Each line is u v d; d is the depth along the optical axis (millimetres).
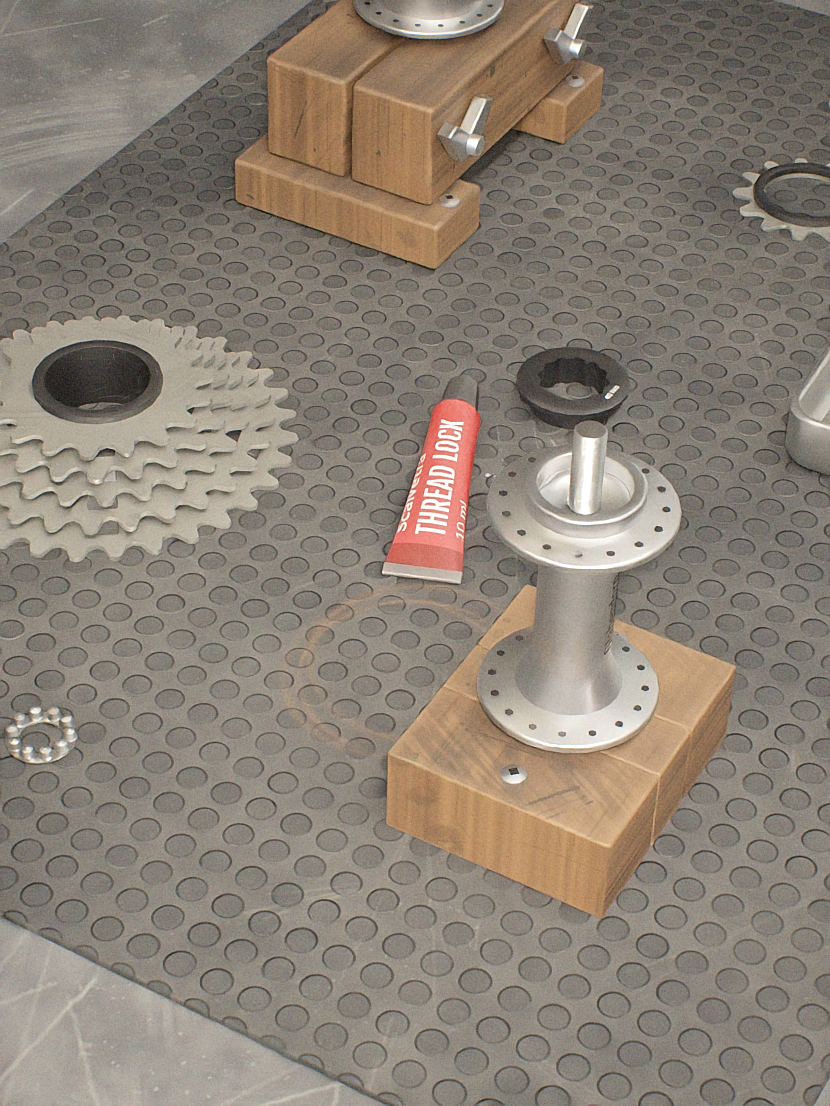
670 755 695
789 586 796
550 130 994
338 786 724
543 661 686
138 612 779
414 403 864
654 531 650
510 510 654
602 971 674
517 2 957
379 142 916
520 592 745
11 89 1025
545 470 660
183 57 1049
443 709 706
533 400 850
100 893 690
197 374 839
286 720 744
